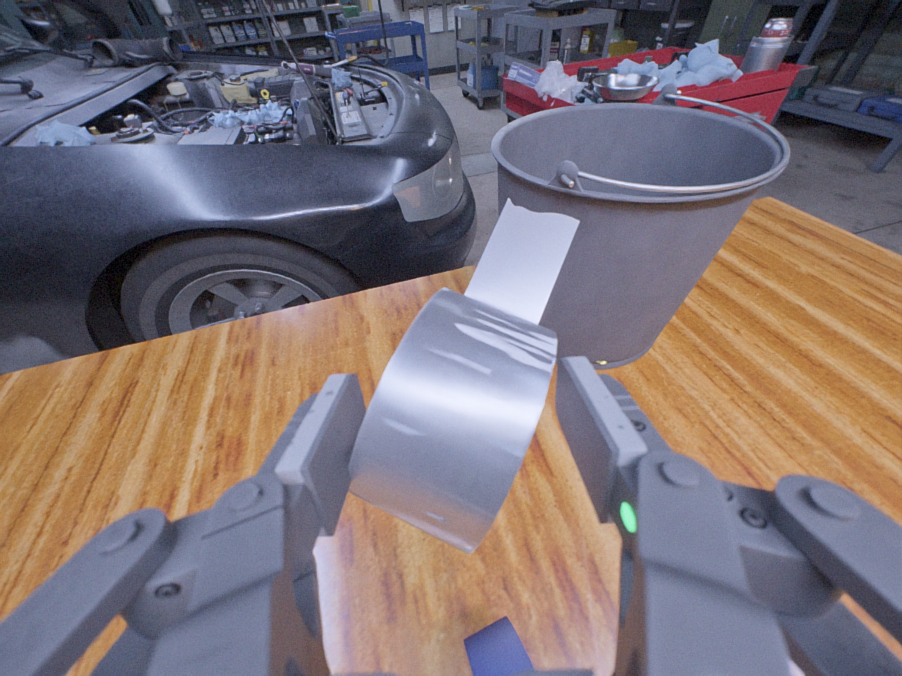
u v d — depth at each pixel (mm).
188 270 915
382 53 4063
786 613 55
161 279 910
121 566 52
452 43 5413
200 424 474
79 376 553
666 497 54
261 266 965
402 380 84
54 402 520
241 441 451
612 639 294
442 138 1077
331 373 519
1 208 723
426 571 337
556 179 305
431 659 293
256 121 1415
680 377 470
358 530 367
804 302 549
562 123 485
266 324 608
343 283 1087
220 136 1013
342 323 595
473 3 5150
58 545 379
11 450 467
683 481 54
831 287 568
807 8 2375
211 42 7234
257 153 842
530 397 83
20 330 870
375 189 929
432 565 340
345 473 87
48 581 51
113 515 397
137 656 58
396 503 90
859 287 563
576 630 299
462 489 81
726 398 443
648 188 276
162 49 1651
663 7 3386
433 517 87
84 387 536
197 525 63
